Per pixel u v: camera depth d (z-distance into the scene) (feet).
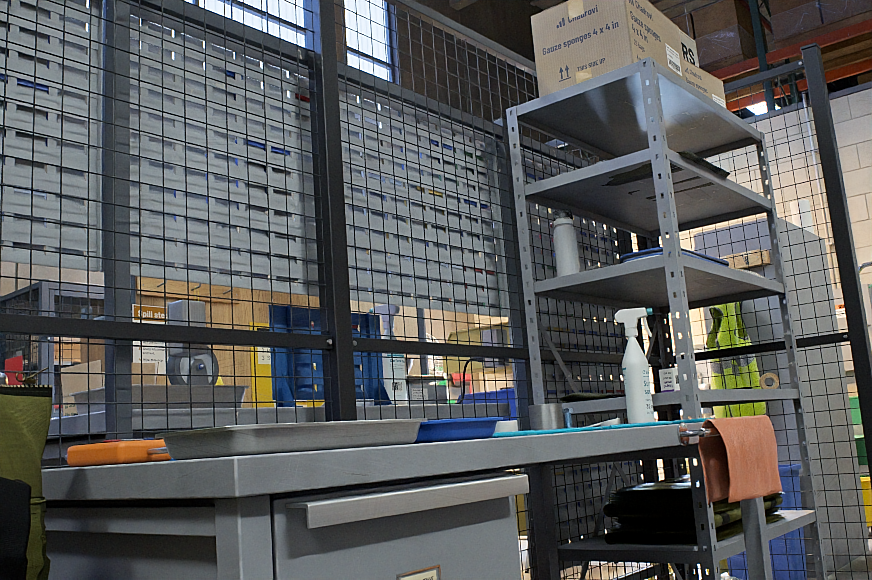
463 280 7.791
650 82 7.137
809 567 13.497
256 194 6.083
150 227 5.364
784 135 22.171
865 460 19.995
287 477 2.723
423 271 7.373
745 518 6.009
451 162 7.975
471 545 3.490
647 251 7.231
